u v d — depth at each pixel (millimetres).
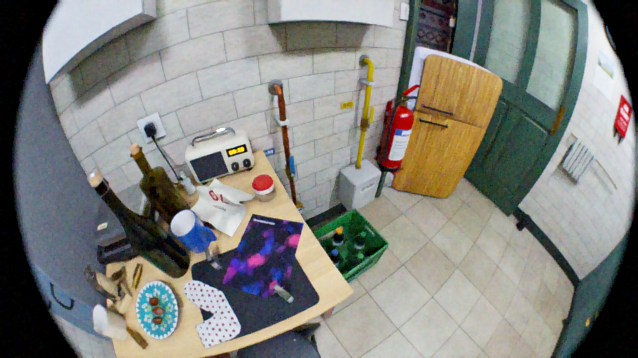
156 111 426
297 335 462
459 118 1008
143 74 341
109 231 264
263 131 697
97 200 348
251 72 545
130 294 239
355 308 873
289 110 707
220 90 522
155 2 235
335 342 720
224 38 433
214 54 445
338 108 829
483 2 800
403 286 954
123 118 357
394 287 956
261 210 509
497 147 1249
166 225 435
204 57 433
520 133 1005
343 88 778
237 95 564
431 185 1401
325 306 323
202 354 200
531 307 541
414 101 1123
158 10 261
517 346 361
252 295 328
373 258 935
